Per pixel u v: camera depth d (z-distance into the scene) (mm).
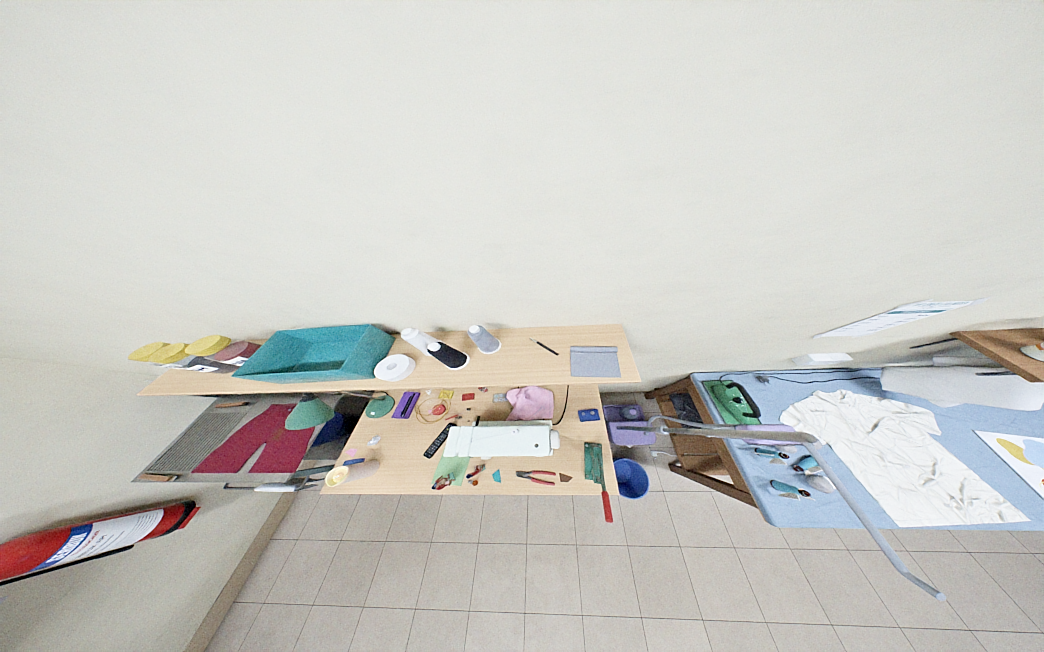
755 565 1098
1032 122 183
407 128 181
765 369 1034
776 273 365
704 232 284
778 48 145
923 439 797
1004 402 668
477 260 326
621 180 222
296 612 1108
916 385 803
